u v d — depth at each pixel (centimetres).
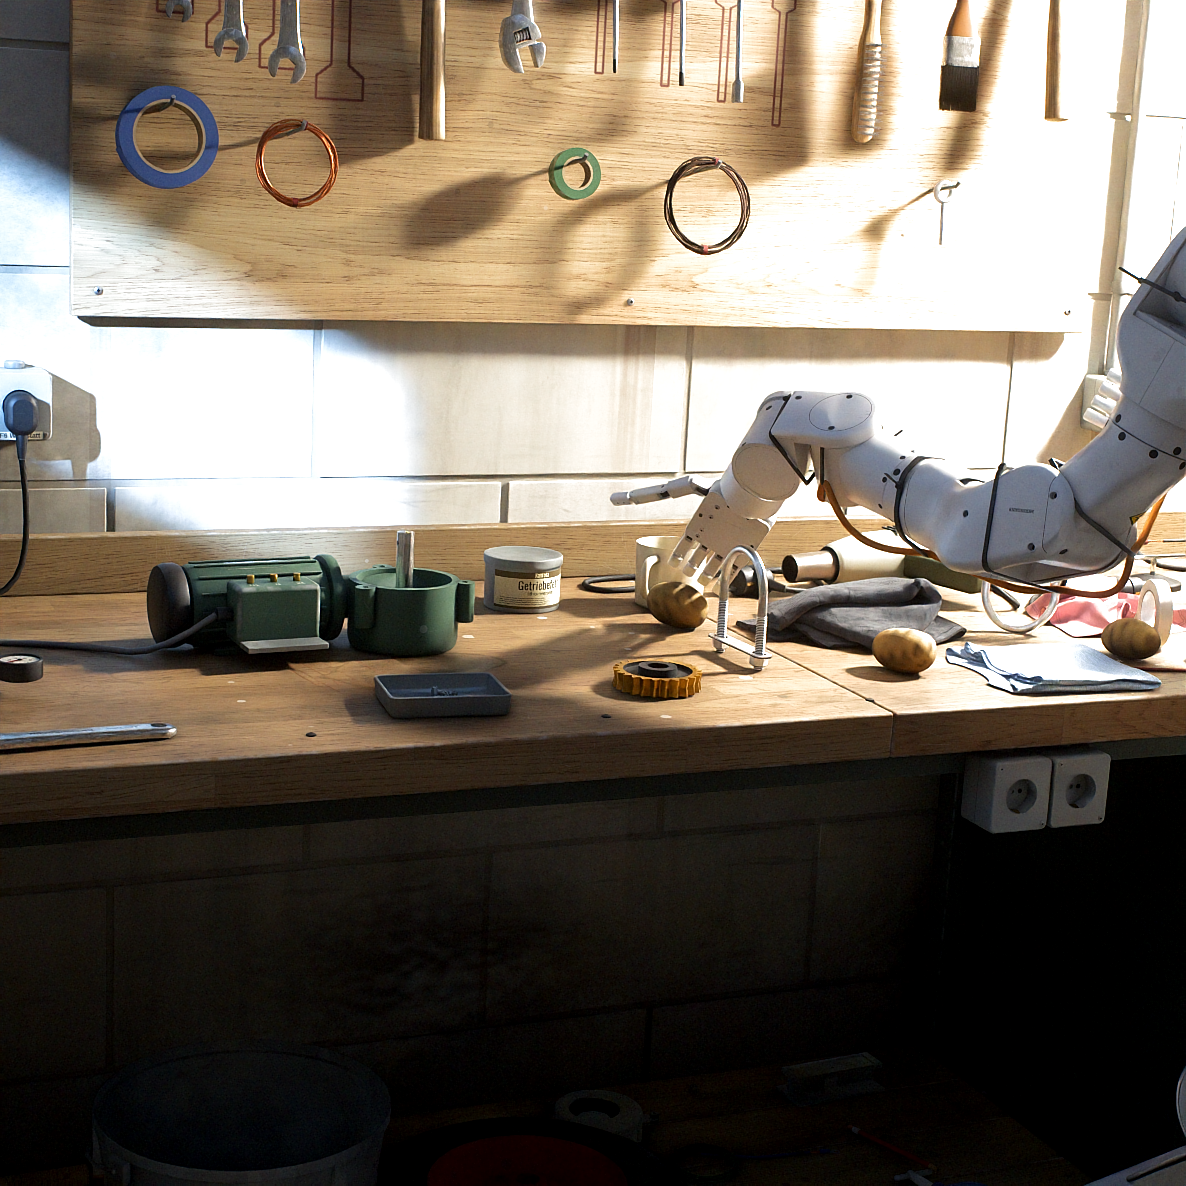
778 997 301.3
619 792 206.3
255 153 243.8
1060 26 275.8
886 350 285.4
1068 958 276.1
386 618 221.4
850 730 208.7
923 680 224.3
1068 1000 276.5
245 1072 228.2
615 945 289.0
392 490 262.0
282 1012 271.6
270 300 248.2
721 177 267.4
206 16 238.3
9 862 253.3
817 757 207.9
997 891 290.9
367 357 257.0
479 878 278.5
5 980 256.1
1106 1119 269.7
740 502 223.5
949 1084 291.0
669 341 272.3
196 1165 227.3
